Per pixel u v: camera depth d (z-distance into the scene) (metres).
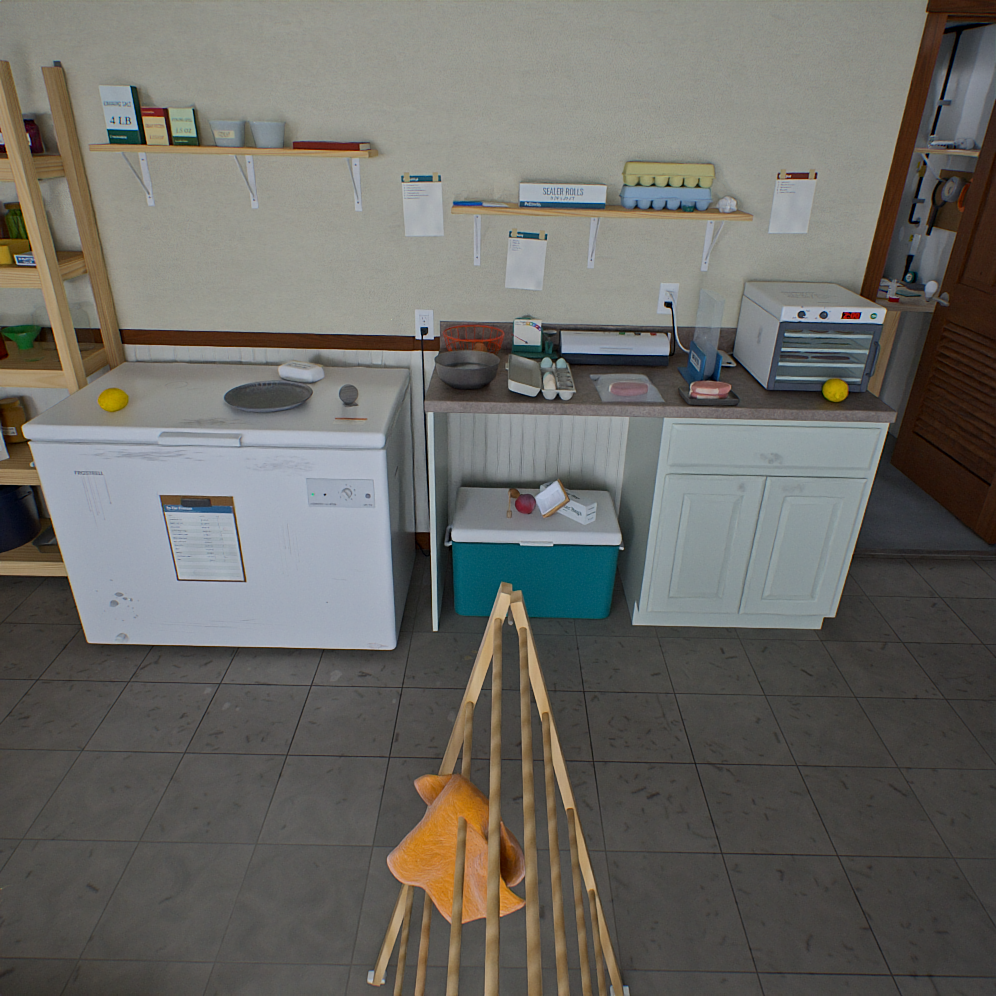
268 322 2.817
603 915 1.473
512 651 2.648
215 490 2.299
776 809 2.057
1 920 1.725
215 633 2.554
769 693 2.481
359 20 2.369
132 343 2.846
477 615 2.821
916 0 2.336
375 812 2.018
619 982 1.563
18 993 1.583
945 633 2.802
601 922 1.470
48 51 2.413
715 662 2.619
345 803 2.042
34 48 2.410
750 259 2.701
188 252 2.701
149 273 2.736
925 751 2.263
